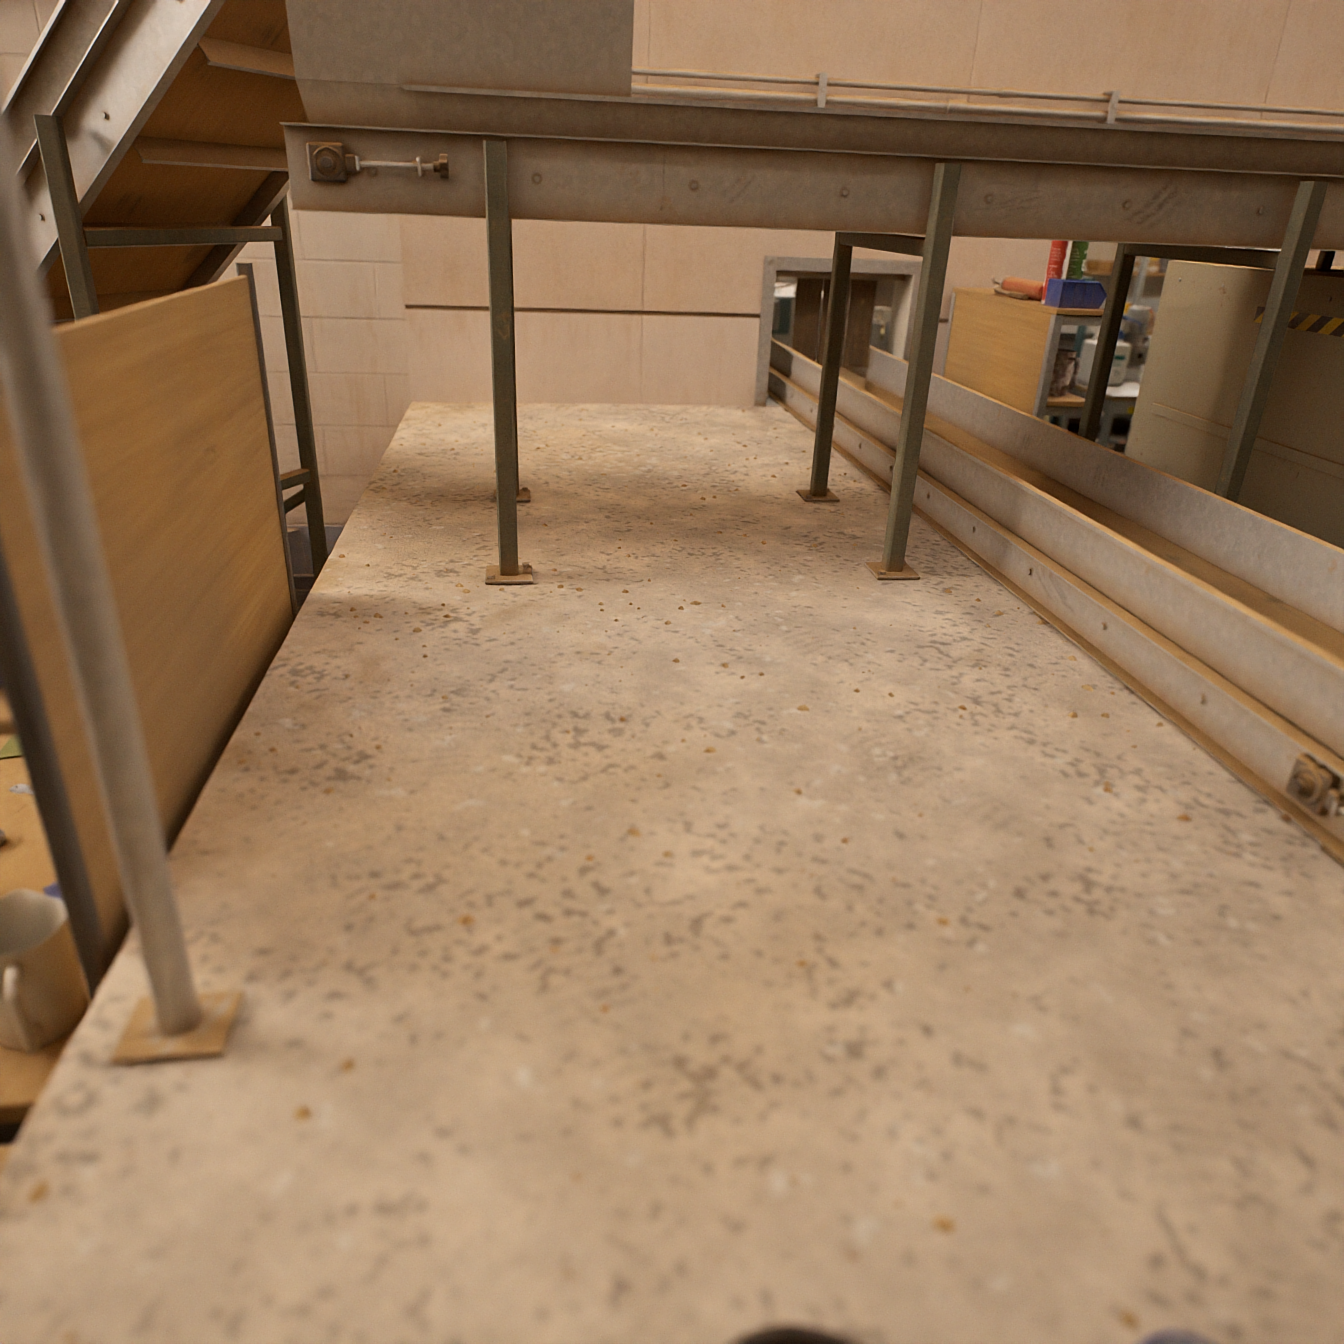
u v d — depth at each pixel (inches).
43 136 76.85
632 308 151.86
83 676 30.87
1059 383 133.47
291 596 78.25
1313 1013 41.07
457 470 116.42
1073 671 71.20
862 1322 29.00
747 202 76.38
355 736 58.90
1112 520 93.96
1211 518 82.93
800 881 47.90
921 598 83.42
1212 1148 34.92
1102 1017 40.38
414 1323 28.51
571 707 63.40
